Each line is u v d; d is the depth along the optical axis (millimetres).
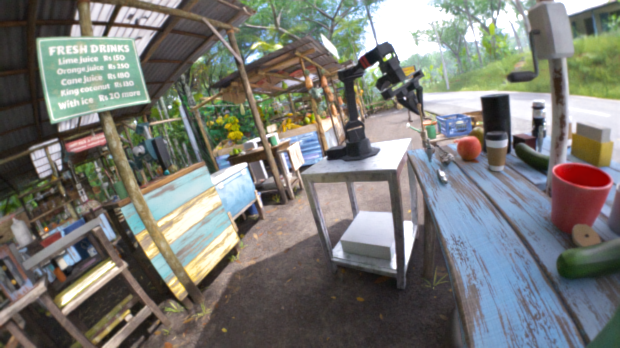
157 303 1279
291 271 1348
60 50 530
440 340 600
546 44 173
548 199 248
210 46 2305
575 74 3522
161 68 2205
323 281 1177
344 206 2023
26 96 900
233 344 872
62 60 552
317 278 1216
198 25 1744
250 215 2517
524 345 103
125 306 926
